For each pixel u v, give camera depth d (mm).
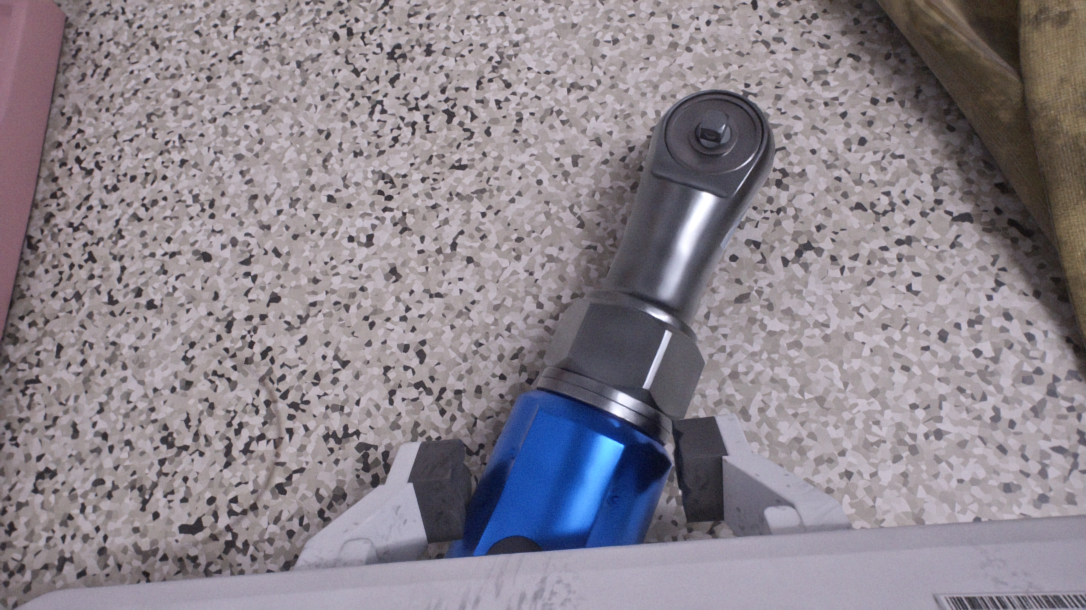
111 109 243
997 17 204
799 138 206
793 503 120
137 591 112
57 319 220
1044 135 174
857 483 174
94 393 210
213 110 238
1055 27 178
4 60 230
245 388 204
